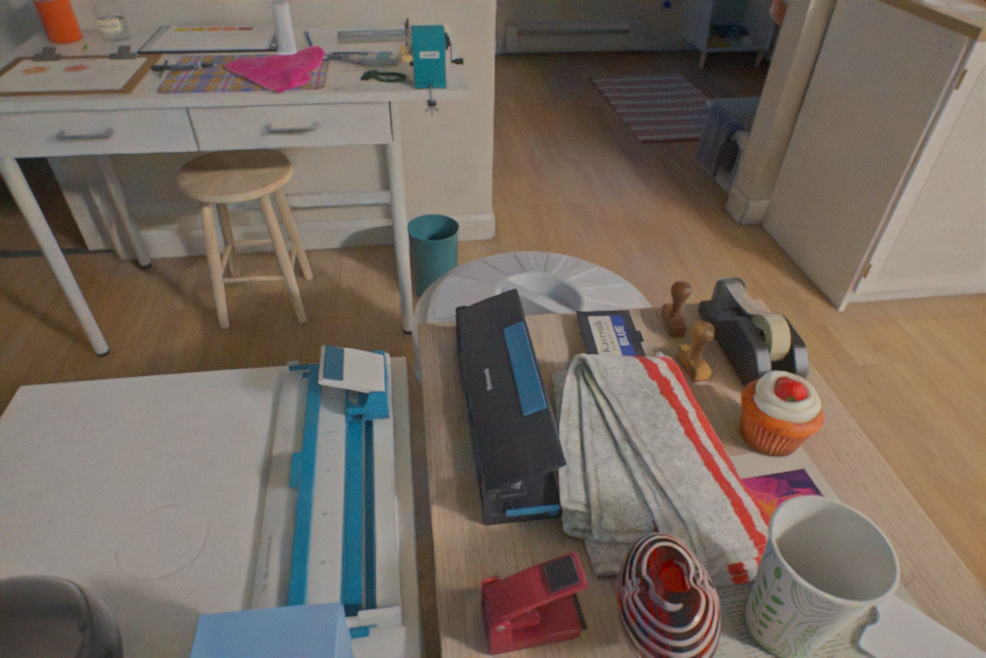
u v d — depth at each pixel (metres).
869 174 1.864
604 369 0.637
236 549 0.545
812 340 1.930
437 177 2.163
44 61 1.494
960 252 1.927
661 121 3.228
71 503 0.577
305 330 1.915
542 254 1.294
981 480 1.538
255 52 1.597
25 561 0.533
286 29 1.557
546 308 1.121
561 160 2.864
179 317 1.950
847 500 0.574
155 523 0.563
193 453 0.624
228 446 0.631
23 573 0.525
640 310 0.783
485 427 0.566
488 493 0.515
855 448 0.621
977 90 1.580
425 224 2.003
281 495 0.572
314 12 1.786
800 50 2.054
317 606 0.384
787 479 0.589
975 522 1.447
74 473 0.602
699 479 0.550
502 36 3.998
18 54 1.545
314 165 2.075
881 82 1.791
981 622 0.490
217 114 1.396
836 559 0.457
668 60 4.023
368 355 0.661
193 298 2.024
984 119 1.636
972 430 1.662
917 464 1.572
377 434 0.634
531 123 3.186
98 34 1.685
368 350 1.852
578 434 0.597
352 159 2.080
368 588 0.517
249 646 0.365
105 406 0.669
